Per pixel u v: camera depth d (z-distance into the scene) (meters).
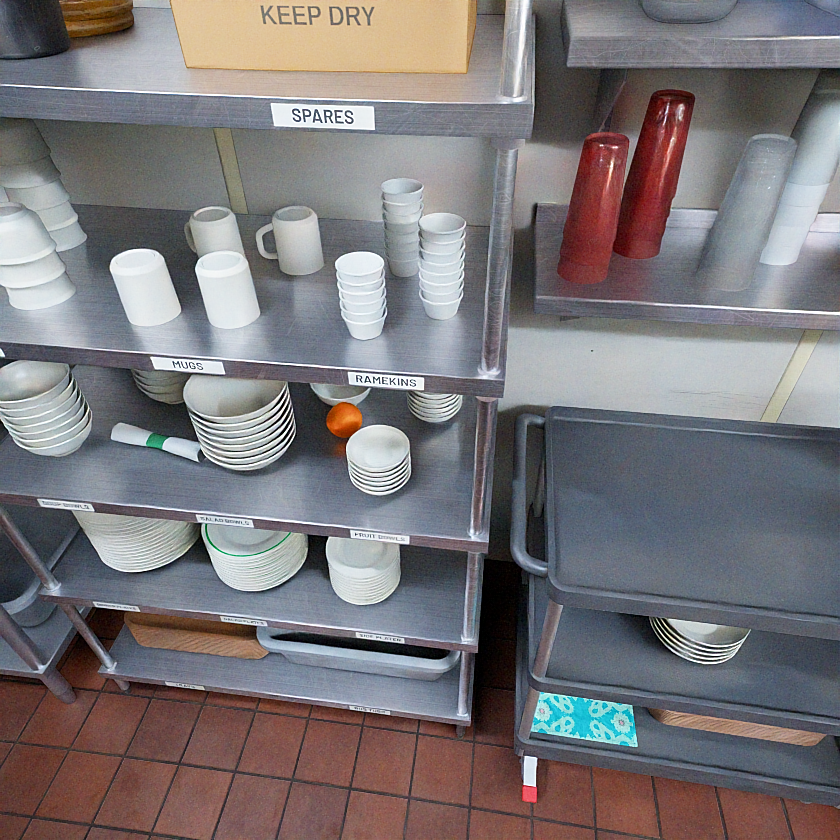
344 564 1.361
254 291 0.958
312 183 1.235
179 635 1.682
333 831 1.563
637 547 1.156
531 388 1.502
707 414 1.481
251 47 0.716
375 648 1.747
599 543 1.164
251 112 0.657
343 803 1.608
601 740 1.525
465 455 1.260
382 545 1.406
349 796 1.621
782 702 1.278
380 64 0.713
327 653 1.555
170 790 1.639
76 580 1.481
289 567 1.434
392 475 1.117
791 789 1.441
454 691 1.658
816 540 1.166
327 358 0.892
